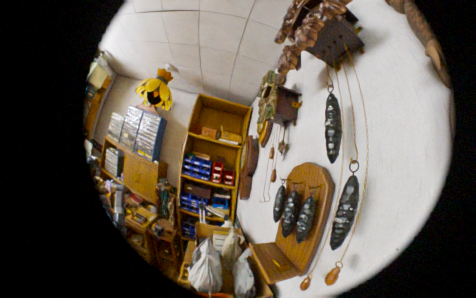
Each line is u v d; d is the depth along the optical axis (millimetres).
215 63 861
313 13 219
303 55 486
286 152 435
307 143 337
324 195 192
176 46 627
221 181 1111
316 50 249
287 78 603
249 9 430
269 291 107
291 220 210
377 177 123
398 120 111
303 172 276
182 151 914
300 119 405
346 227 86
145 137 814
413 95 84
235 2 384
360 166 164
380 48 142
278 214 265
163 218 627
